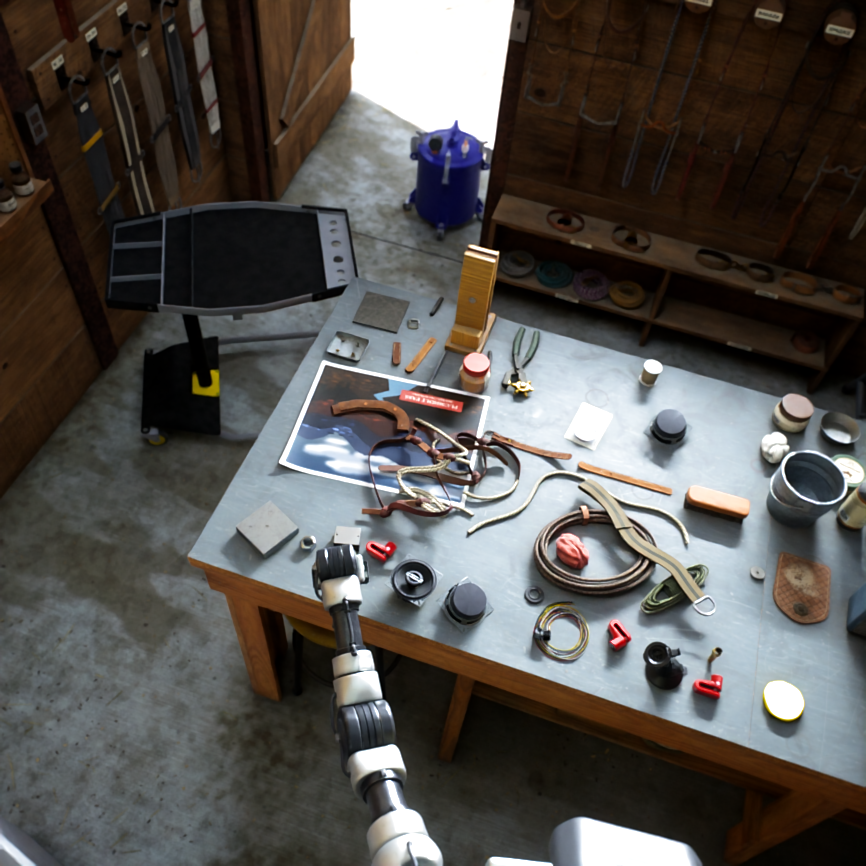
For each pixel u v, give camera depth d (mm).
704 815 2532
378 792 1331
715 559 1973
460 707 2174
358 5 5334
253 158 3806
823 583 1951
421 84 4838
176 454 3173
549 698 1891
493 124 4649
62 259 2921
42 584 2817
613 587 1888
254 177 3891
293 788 2490
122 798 2438
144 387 3236
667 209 3341
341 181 4243
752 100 2911
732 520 2038
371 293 2414
